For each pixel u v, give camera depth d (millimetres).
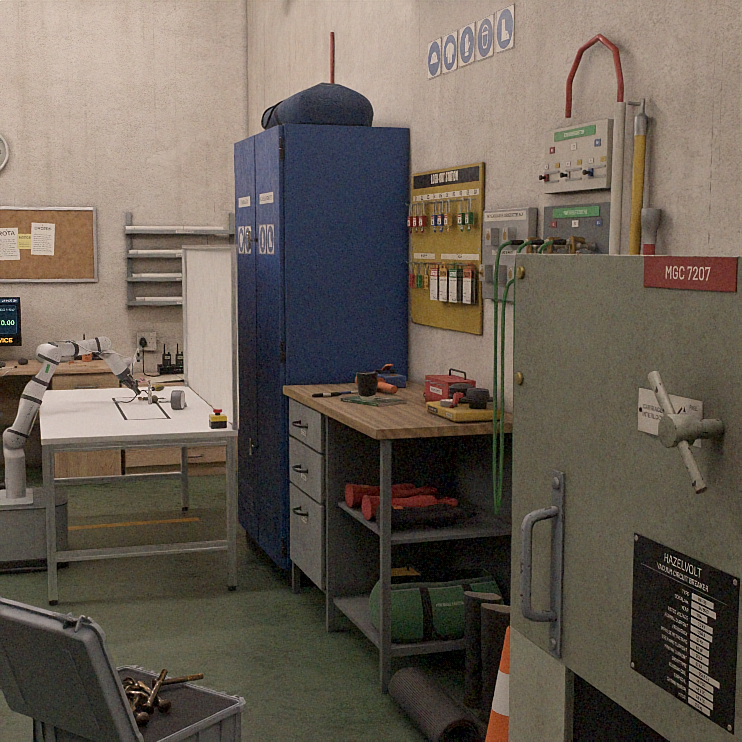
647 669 1170
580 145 3519
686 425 1016
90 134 7731
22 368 7214
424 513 3998
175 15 7822
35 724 3360
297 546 4818
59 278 7751
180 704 3385
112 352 5724
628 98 3306
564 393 1322
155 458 7415
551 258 1341
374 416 4025
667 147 3126
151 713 3295
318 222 4923
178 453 7459
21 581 5158
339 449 4420
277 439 5042
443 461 4562
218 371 5452
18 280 7662
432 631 3951
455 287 4417
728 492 1033
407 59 5004
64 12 7598
